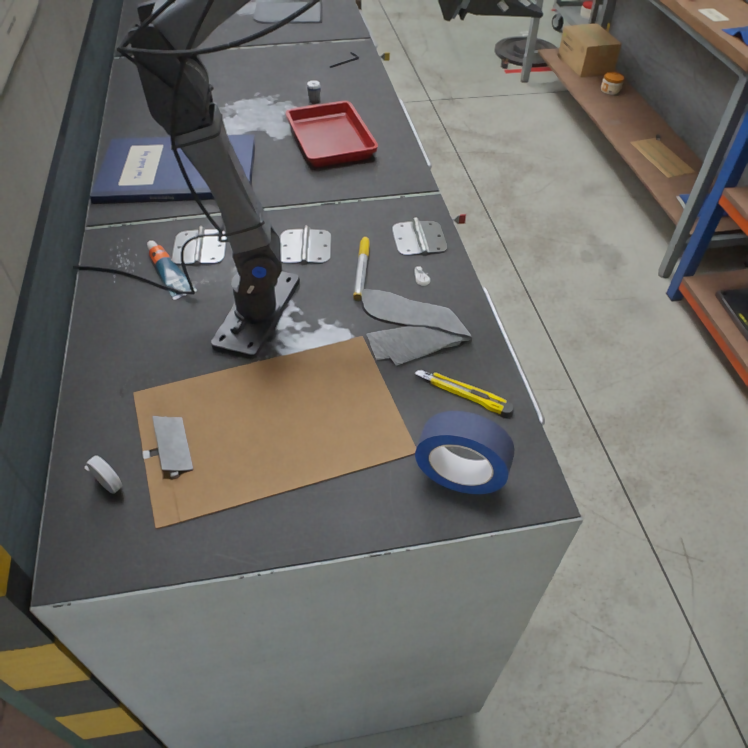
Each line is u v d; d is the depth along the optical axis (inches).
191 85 29.42
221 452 35.26
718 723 62.83
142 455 35.18
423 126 134.41
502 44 158.47
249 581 31.49
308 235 47.00
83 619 31.39
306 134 56.23
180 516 32.76
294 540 32.18
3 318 32.05
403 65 152.39
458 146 129.66
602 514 77.67
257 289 38.88
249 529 32.51
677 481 80.75
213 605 32.79
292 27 71.12
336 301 43.11
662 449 83.81
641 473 81.43
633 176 124.19
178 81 28.32
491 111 139.06
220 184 33.63
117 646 34.52
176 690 41.37
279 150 54.81
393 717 56.70
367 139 54.75
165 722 46.10
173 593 31.00
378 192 51.11
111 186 50.09
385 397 37.88
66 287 42.81
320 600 34.72
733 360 89.28
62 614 30.61
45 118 42.51
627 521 77.11
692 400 89.09
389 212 49.46
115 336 40.78
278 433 36.13
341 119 57.96
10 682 35.29
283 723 51.72
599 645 67.74
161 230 47.66
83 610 30.67
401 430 36.40
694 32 89.27
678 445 84.24
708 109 115.18
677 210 104.83
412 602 37.33
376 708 53.37
